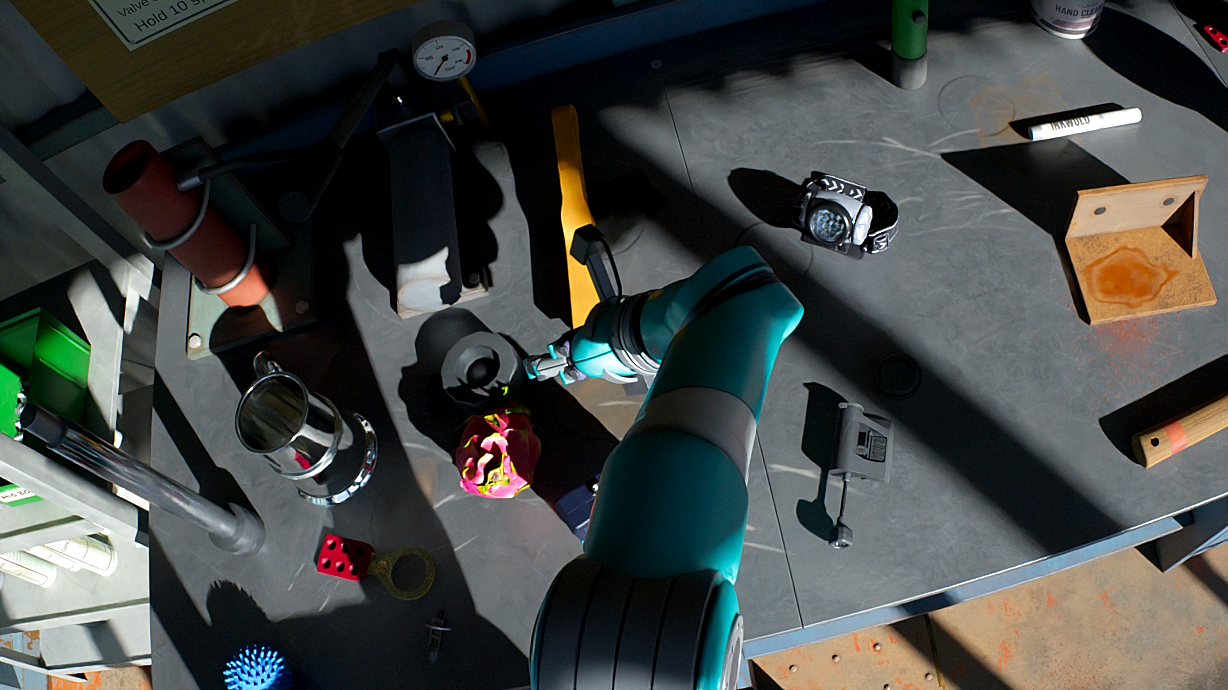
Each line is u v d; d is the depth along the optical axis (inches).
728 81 40.42
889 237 35.02
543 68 42.60
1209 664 54.73
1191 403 29.71
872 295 34.58
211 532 33.94
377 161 43.21
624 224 38.39
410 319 38.90
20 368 45.32
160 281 50.26
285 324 39.83
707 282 22.88
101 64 35.48
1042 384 31.54
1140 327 31.40
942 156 36.39
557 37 40.97
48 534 41.15
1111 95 35.78
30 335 43.20
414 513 35.14
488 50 41.36
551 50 41.65
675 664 14.57
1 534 41.73
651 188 38.87
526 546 33.59
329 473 34.54
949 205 35.39
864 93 38.56
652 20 40.94
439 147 39.35
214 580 35.89
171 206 33.95
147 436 59.60
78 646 70.14
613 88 41.71
